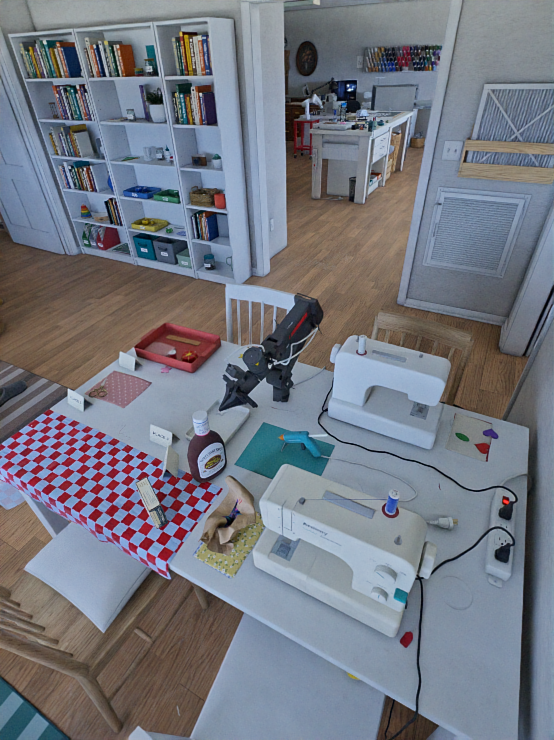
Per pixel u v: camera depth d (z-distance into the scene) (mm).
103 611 1106
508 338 2800
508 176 2545
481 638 852
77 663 1019
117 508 1125
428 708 764
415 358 1190
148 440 1325
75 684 1413
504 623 873
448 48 2394
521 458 1223
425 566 741
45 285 3981
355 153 5508
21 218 4625
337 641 856
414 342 3014
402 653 835
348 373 1258
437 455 1241
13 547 1823
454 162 2715
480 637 854
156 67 3161
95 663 1078
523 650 892
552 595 828
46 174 4060
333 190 6204
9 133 3918
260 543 952
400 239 4680
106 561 1182
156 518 1044
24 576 1267
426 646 844
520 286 2950
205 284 3894
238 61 2991
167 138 3580
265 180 3536
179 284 3911
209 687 1396
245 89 3080
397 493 757
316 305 1375
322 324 3254
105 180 4042
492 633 859
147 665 1452
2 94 3652
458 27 2333
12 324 3398
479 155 2577
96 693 1121
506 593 921
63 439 1339
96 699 1135
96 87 3378
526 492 1129
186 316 3419
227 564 992
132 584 1167
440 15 8025
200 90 2976
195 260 3890
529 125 2376
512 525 1017
